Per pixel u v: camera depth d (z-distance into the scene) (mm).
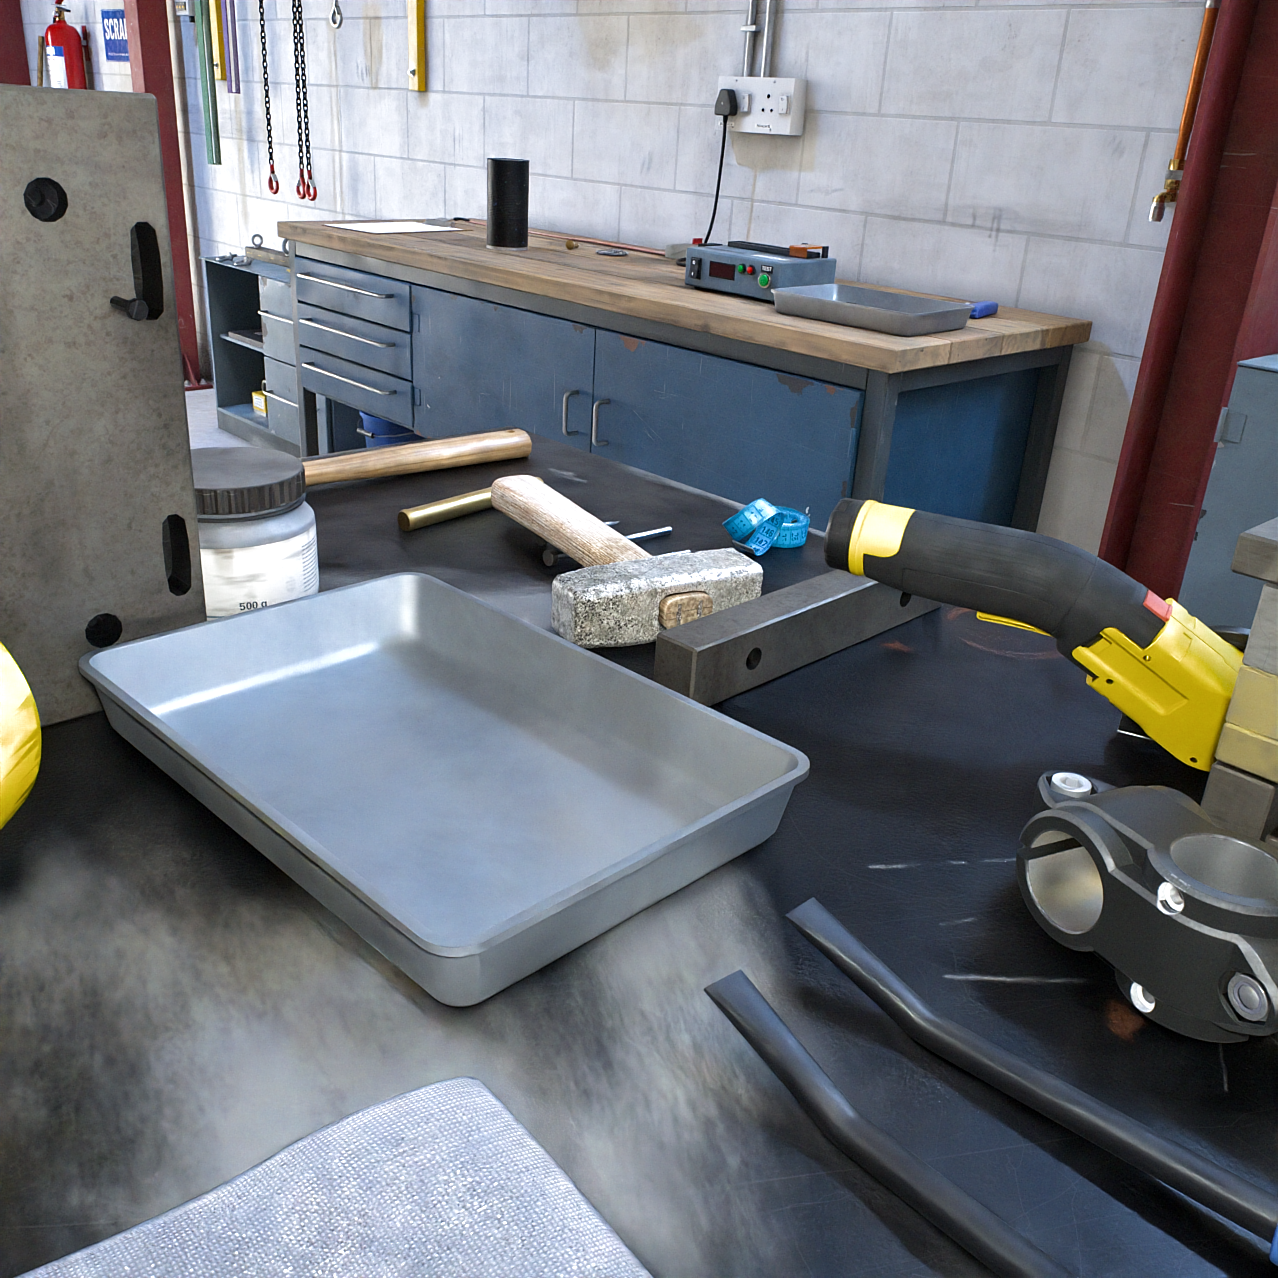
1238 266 2018
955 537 609
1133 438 2122
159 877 500
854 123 2623
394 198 3935
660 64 2980
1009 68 2343
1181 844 457
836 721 664
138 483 600
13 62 5843
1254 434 1736
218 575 709
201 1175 365
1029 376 2343
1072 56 2251
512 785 581
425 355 2867
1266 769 493
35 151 520
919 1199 361
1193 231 2014
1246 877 457
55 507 576
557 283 2451
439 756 603
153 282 583
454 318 2748
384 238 2968
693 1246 351
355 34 3873
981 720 675
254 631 659
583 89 3193
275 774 578
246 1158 371
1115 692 612
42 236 533
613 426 2443
